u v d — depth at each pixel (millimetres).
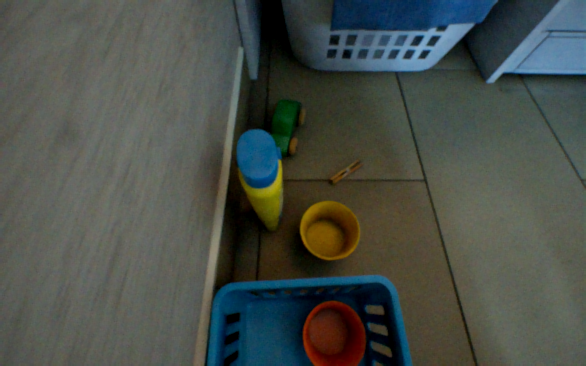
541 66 563
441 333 350
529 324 358
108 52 131
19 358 88
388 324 275
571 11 452
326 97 546
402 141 499
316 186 447
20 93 88
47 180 98
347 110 531
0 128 82
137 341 155
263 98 539
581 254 407
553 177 472
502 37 537
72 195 109
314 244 397
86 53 116
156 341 177
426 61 562
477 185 459
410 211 431
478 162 482
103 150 127
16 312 87
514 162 484
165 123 190
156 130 177
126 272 145
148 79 167
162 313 186
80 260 113
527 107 551
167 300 193
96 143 122
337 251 394
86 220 116
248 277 375
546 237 418
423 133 509
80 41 113
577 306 371
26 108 90
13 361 86
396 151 488
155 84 176
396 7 394
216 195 321
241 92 436
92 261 120
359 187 449
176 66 208
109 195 131
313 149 483
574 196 455
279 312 353
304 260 389
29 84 91
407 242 407
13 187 86
